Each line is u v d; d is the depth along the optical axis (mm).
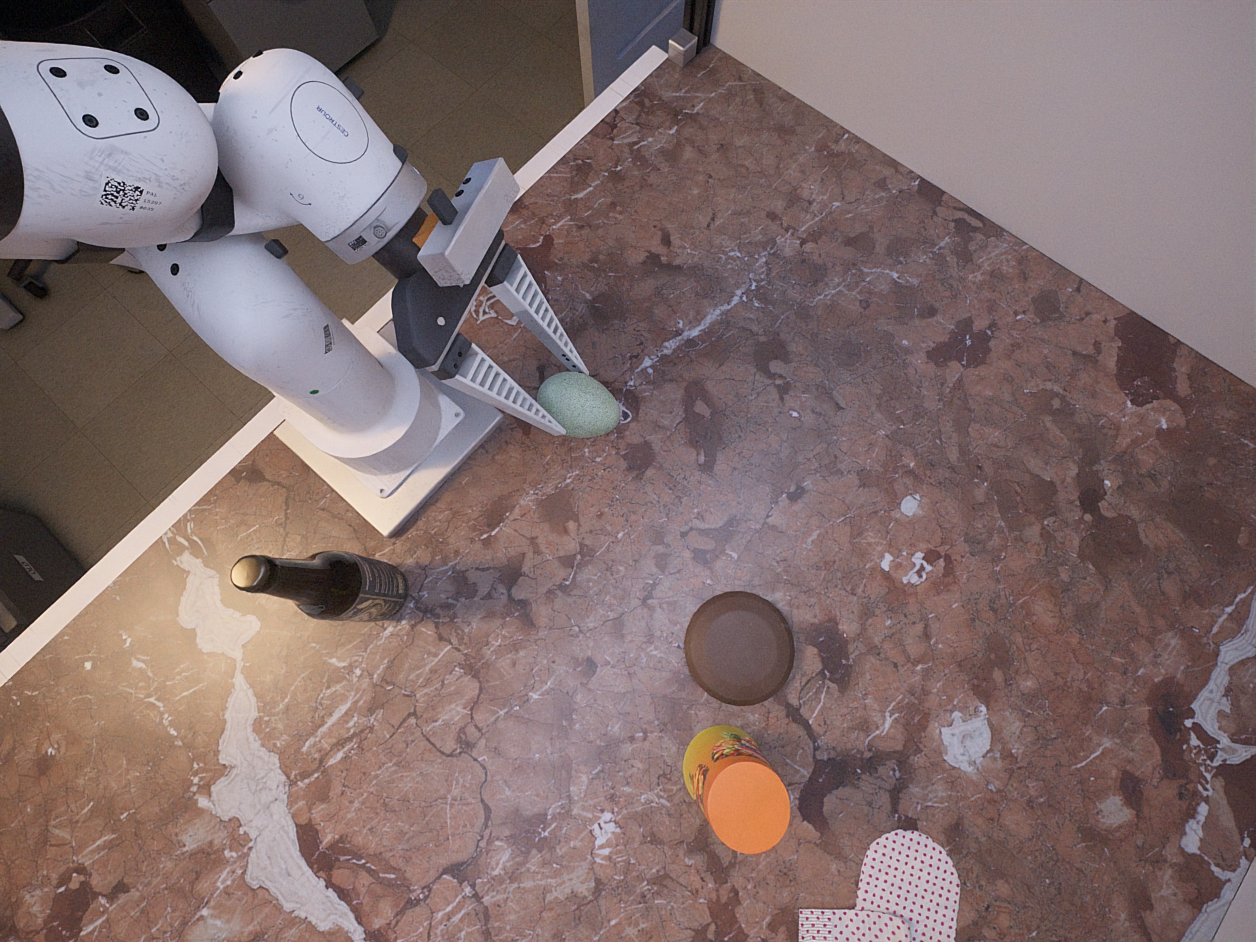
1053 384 687
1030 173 670
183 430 1604
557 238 743
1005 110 637
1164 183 590
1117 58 541
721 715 595
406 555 640
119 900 556
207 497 658
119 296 1714
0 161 241
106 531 1533
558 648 613
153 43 1581
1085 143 610
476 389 451
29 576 1332
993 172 697
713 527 646
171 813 575
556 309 717
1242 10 467
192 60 1713
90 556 1516
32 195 256
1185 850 561
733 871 559
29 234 271
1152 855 560
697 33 790
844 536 642
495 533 645
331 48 1831
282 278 413
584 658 611
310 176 341
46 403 1628
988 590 626
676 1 1685
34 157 250
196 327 405
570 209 755
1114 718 592
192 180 296
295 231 1768
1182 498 651
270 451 672
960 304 715
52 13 1646
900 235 741
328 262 1739
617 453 669
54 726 597
